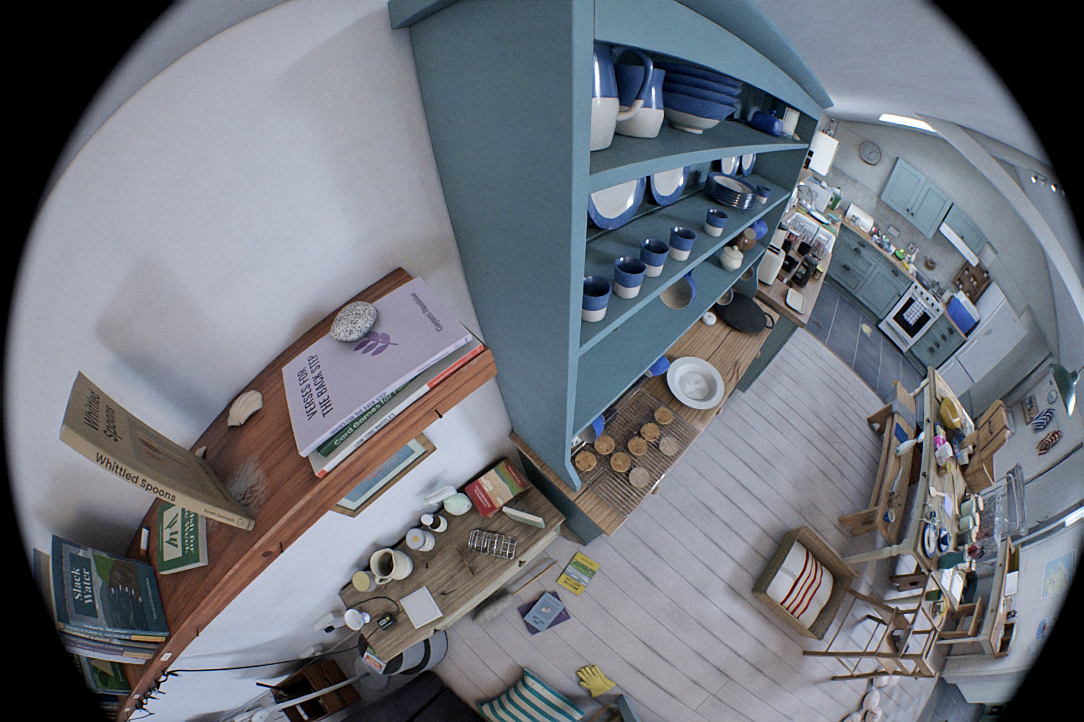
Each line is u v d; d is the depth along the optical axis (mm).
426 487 878
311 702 913
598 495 903
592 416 710
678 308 650
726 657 1200
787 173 804
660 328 844
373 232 331
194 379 224
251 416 275
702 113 294
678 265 518
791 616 1130
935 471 908
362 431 255
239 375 285
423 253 412
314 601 765
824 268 1547
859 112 944
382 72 180
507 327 488
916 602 775
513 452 1203
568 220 234
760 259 1179
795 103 343
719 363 1158
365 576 792
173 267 141
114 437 71
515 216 281
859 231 2067
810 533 1388
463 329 284
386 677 1145
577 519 1203
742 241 1002
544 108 162
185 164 89
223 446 253
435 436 749
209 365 238
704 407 1010
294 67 108
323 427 234
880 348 2356
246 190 170
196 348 212
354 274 350
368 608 818
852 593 1140
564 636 1356
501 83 162
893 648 590
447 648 1303
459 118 222
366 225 317
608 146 257
